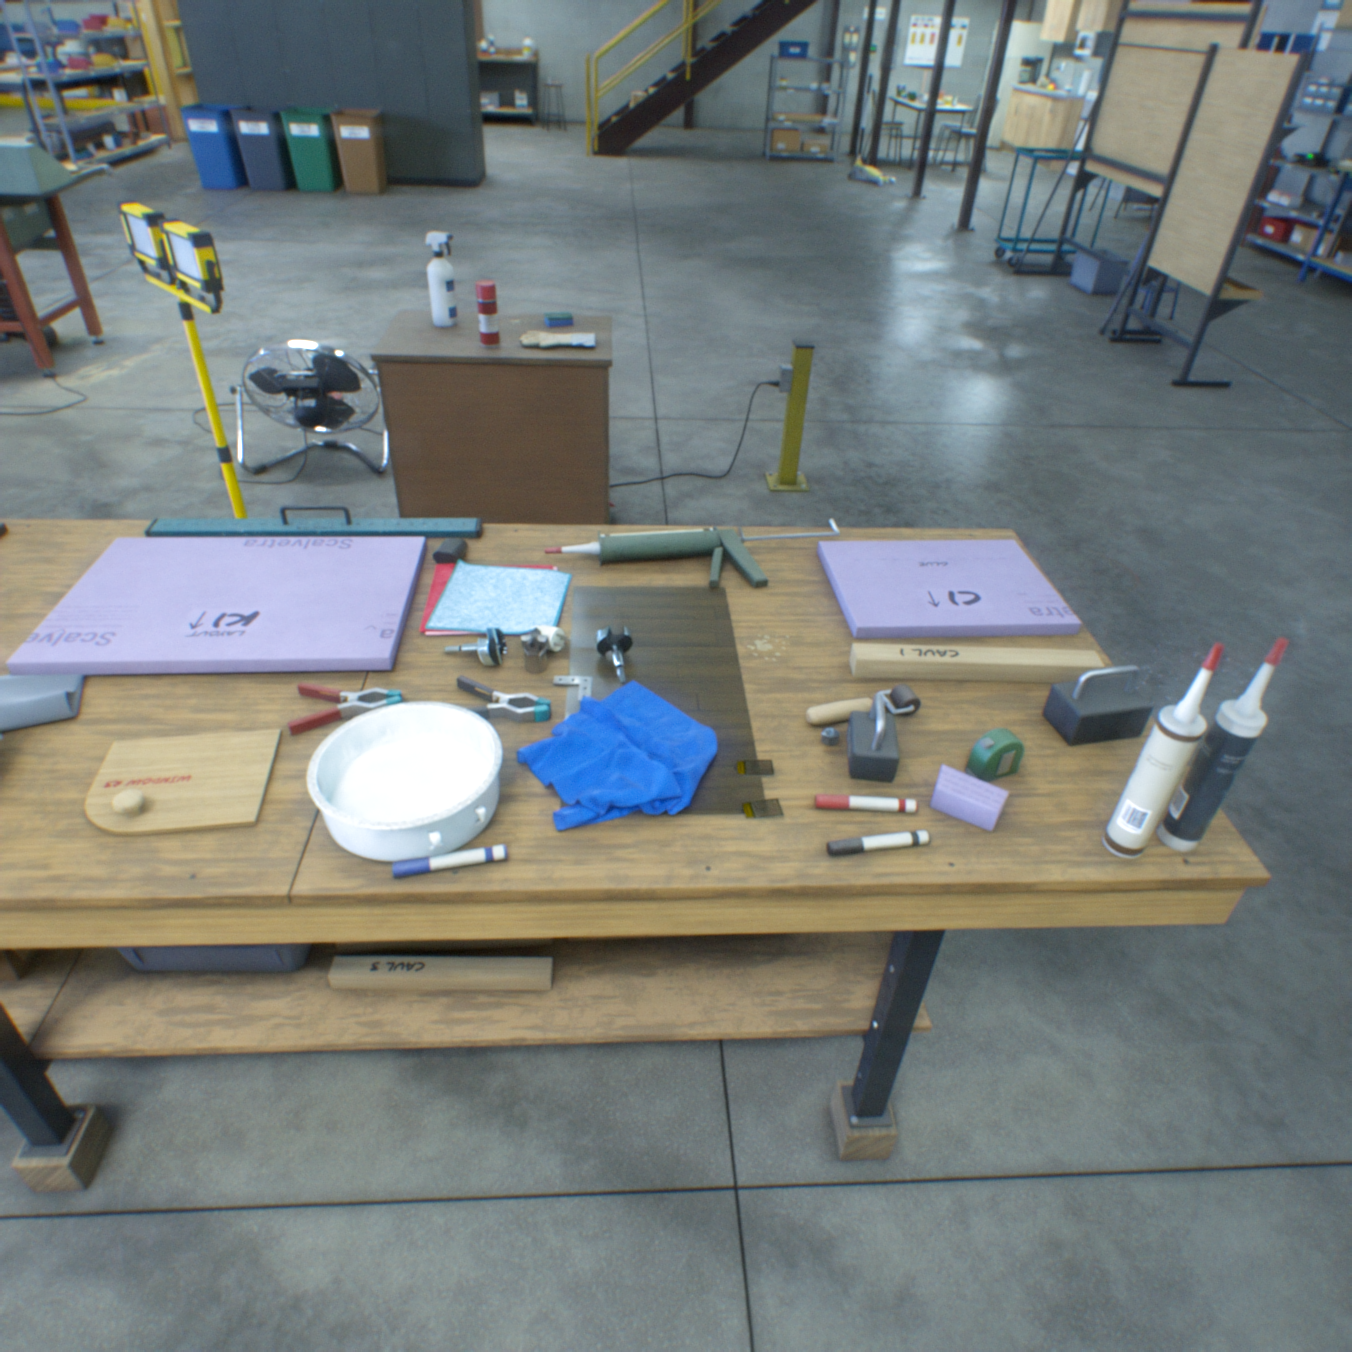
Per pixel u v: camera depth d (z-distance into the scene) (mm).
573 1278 1558
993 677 1467
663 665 1470
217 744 1265
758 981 1710
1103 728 1339
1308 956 2161
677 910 1151
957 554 1760
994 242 8716
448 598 1590
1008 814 1231
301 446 4206
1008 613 1595
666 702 1389
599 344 3125
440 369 2998
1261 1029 1999
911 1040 1943
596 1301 1532
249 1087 1803
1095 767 1315
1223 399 5341
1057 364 5748
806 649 1525
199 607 1500
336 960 1666
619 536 1698
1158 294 6186
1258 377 5702
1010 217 9817
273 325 5737
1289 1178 1742
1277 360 6009
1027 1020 1993
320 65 9202
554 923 1152
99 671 1380
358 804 1176
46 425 4350
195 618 1473
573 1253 1589
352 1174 1679
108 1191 1639
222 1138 1722
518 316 3352
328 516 3730
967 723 1384
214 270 2490
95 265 6717
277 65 9182
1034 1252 1620
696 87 11855
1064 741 1359
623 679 1419
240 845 1132
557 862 1131
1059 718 1362
